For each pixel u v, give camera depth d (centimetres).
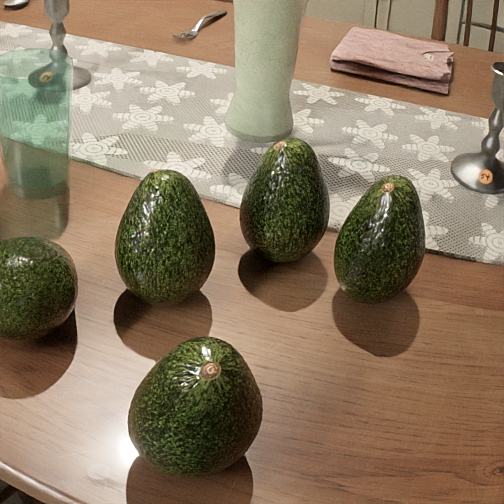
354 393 29.2
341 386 30.0
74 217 48.8
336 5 253.9
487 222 43.2
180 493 23.5
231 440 21.7
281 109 59.6
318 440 26.1
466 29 104.6
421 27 235.4
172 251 35.0
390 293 34.3
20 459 25.7
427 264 40.0
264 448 26.2
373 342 33.2
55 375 32.3
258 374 32.0
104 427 28.4
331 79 76.0
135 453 26.5
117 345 35.0
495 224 43.3
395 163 54.6
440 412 25.7
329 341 34.0
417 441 24.0
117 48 85.9
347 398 28.9
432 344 31.8
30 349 34.4
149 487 24.1
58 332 36.0
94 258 43.7
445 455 22.1
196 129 62.8
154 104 68.6
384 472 22.5
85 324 36.9
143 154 58.8
